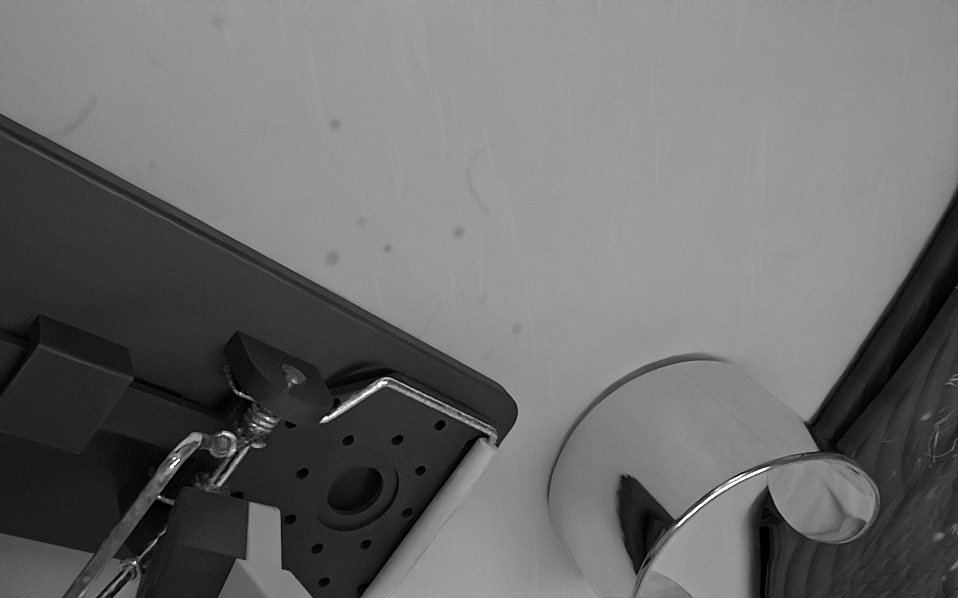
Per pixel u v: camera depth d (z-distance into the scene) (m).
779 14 0.176
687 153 0.182
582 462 0.196
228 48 0.134
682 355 0.209
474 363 0.182
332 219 0.153
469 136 0.158
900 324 0.229
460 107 0.155
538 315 0.184
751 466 0.171
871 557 0.258
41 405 0.128
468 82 0.153
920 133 0.209
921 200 0.220
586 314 0.190
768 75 0.182
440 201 0.161
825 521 0.206
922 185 0.218
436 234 0.164
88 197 0.127
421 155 0.155
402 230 0.160
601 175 0.175
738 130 0.185
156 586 0.112
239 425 0.142
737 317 0.211
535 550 0.217
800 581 0.254
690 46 0.170
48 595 0.163
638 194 0.181
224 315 0.144
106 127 0.131
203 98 0.135
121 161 0.134
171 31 0.130
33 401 0.127
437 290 0.170
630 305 0.194
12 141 0.120
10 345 0.126
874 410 0.228
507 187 0.166
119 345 0.139
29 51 0.124
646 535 0.174
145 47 0.129
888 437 0.232
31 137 0.123
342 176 0.151
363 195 0.154
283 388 0.136
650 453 0.183
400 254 0.163
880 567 0.262
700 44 0.171
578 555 0.197
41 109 0.127
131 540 0.140
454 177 0.160
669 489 0.175
